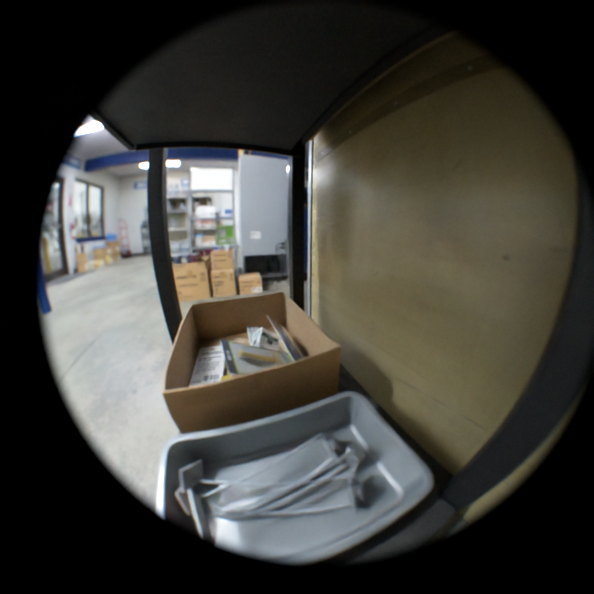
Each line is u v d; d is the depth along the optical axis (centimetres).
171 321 41.7
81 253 228.3
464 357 22.1
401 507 9.7
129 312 103.5
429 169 24.0
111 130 14.7
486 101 13.4
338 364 29.5
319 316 66.8
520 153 12.5
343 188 44.9
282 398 25.3
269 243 183.8
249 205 165.3
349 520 11.8
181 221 352.9
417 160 25.4
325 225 55.7
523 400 8.3
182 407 17.9
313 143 59.1
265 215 174.9
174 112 18.0
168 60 8.6
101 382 42.3
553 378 6.6
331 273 55.4
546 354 7.6
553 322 11.9
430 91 19.4
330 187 50.5
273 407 24.9
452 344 23.9
